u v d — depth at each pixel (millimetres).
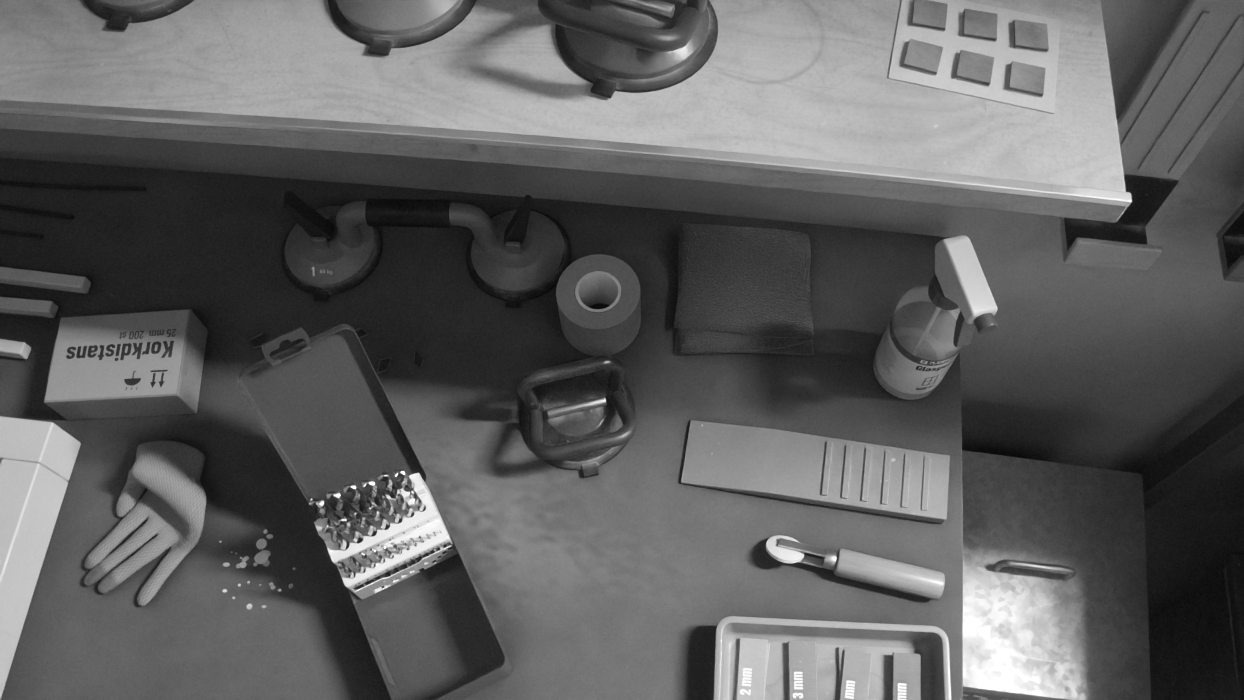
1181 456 1485
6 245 1162
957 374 1064
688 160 685
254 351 1095
